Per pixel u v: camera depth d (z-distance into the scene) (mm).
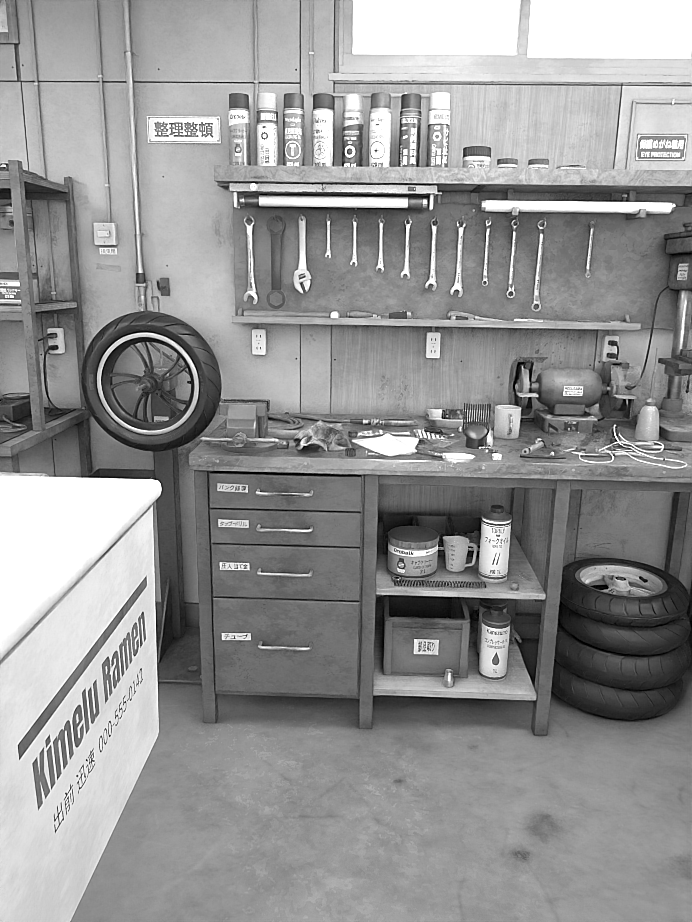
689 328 2408
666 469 1968
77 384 2635
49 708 643
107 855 1737
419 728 2241
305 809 1896
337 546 2084
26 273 2157
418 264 2463
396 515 2533
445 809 1904
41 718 628
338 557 2079
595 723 2280
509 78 2329
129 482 927
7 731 568
